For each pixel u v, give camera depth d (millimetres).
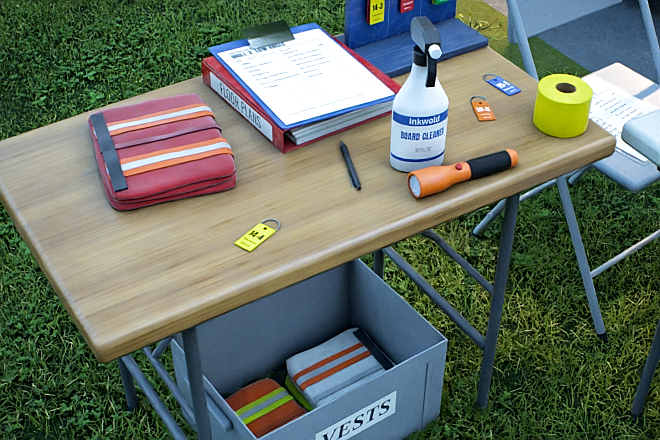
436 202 1648
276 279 1514
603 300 2594
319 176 1680
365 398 2024
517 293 2593
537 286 2617
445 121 1653
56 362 2334
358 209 1623
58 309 2458
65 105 3100
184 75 3252
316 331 2359
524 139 1792
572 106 1755
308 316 2306
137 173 1605
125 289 1463
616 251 2736
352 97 1767
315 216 1605
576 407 2331
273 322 2239
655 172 2230
